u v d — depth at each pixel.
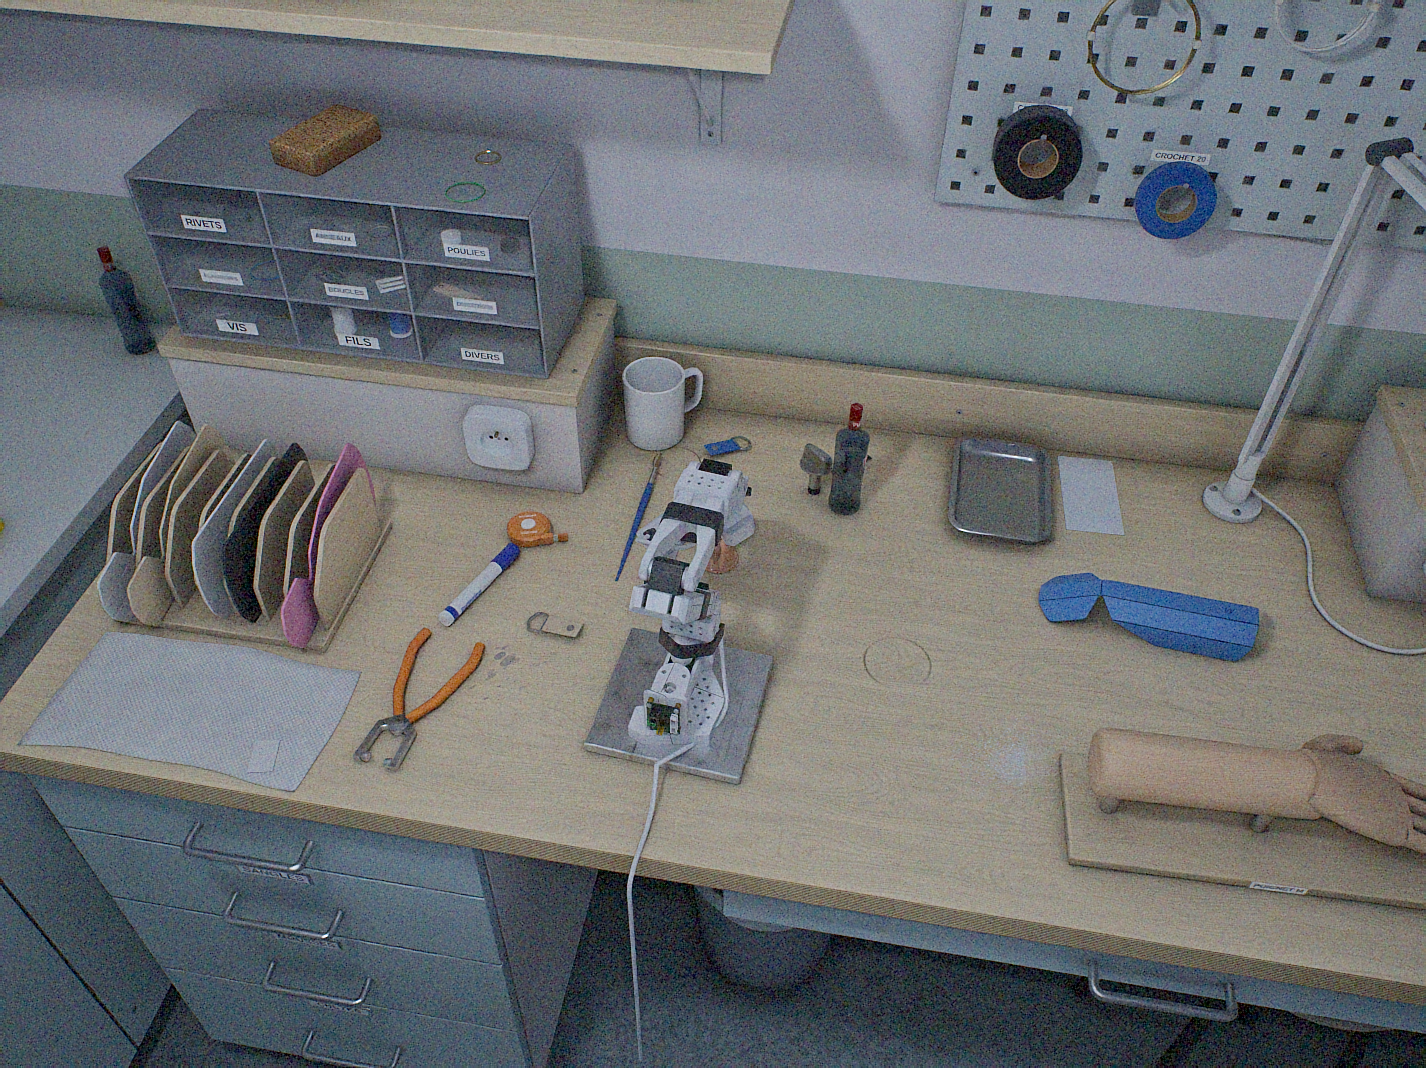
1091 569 1.370
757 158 1.336
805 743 1.186
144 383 1.564
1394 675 1.262
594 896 1.989
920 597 1.334
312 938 1.310
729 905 1.168
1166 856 1.082
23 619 1.343
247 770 1.150
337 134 1.273
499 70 1.316
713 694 1.194
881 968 1.905
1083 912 1.057
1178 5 1.129
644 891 1.997
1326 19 1.115
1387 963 1.027
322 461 1.486
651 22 0.995
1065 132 1.186
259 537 1.236
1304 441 1.450
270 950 1.448
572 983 1.879
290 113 1.399
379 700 1.216
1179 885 1.078
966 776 1.160
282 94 1.383
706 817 1.122
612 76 1.298
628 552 1.374
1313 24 1.120
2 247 1.619
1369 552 1.360
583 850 1.100
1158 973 1.117
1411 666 1.272
